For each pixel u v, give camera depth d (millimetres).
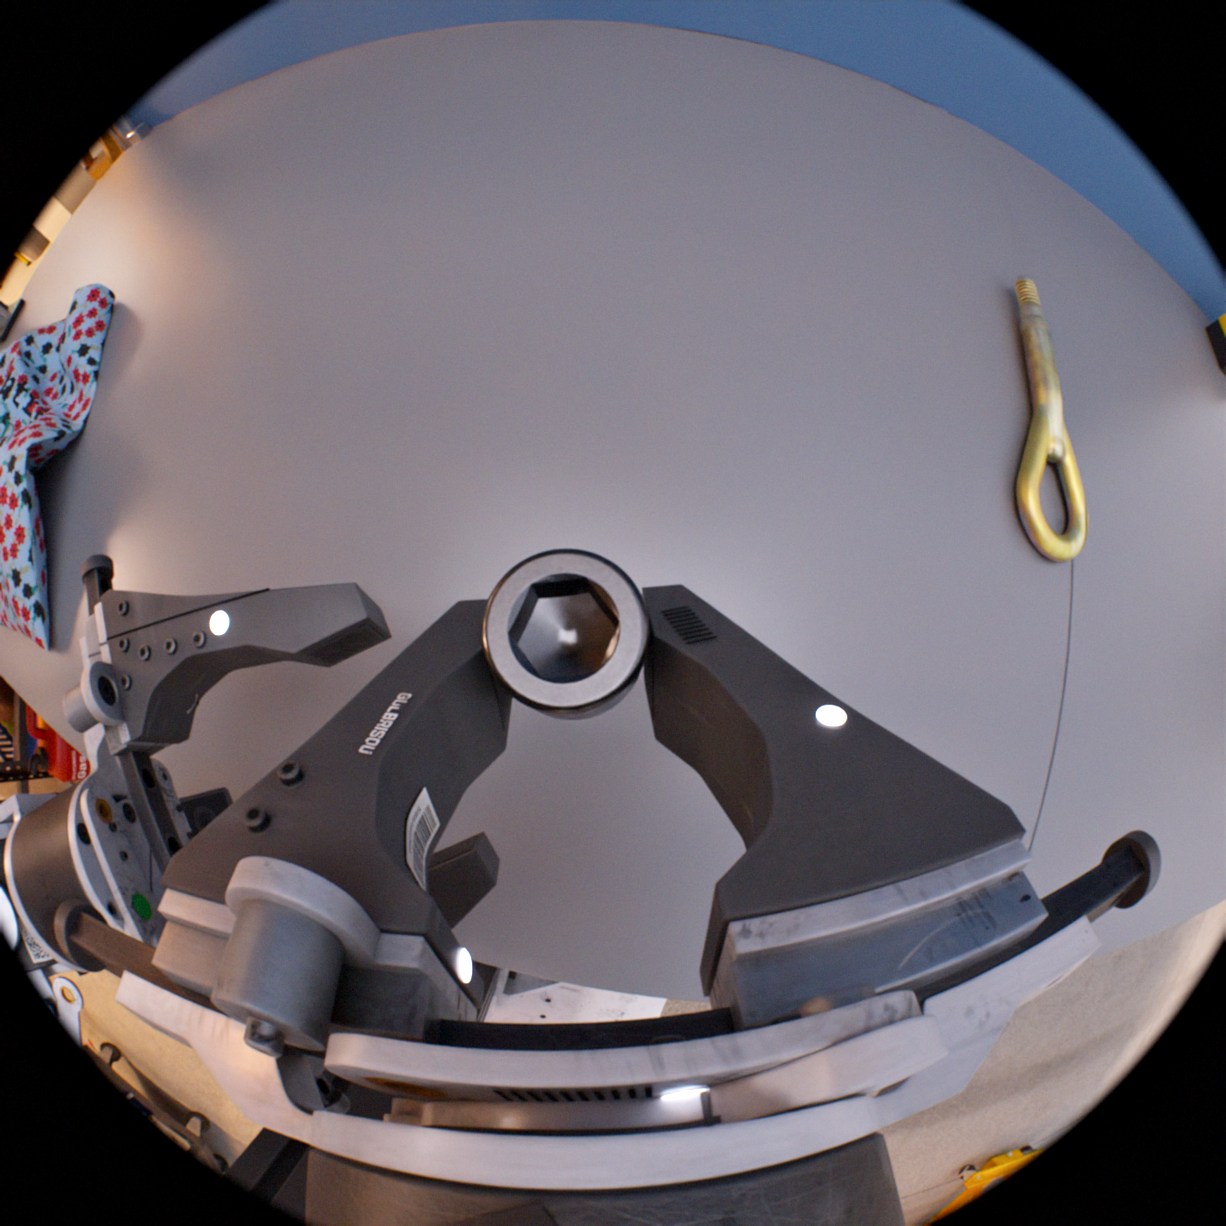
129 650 97
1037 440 210
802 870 53
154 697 98
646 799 202
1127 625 213
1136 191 204
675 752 107
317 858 55
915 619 212
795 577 213
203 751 200
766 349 226
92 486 216
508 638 95
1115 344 240
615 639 95
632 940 194
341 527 214
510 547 213
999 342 233
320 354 225
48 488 216
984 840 51
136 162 274
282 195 244
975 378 228
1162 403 236
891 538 216
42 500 215
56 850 67
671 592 115
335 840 58
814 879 52
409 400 221
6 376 179
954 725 206
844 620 211
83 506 215
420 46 275
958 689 208
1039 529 206
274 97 272
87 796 77
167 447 219
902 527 217
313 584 210
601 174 241
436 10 252
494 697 104
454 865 103
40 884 60
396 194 240
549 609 107
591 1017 403
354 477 216
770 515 216
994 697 208
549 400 221
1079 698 208
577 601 108
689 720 99
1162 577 218
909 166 253
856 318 230
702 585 212
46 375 217
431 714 87
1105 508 222
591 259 232
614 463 218
